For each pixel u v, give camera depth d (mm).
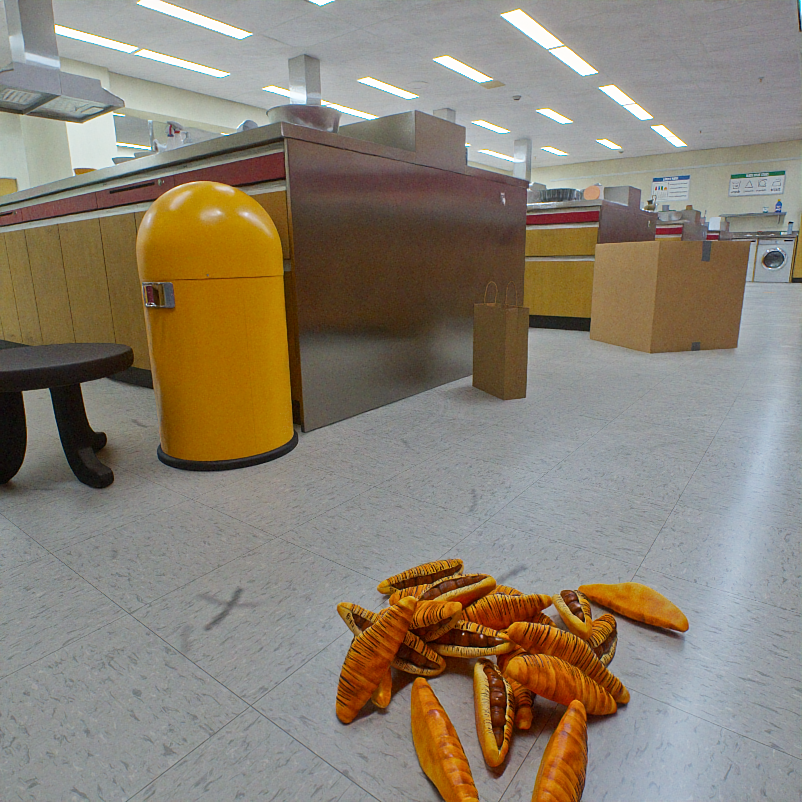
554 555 995
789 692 663
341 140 1674
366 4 4712
